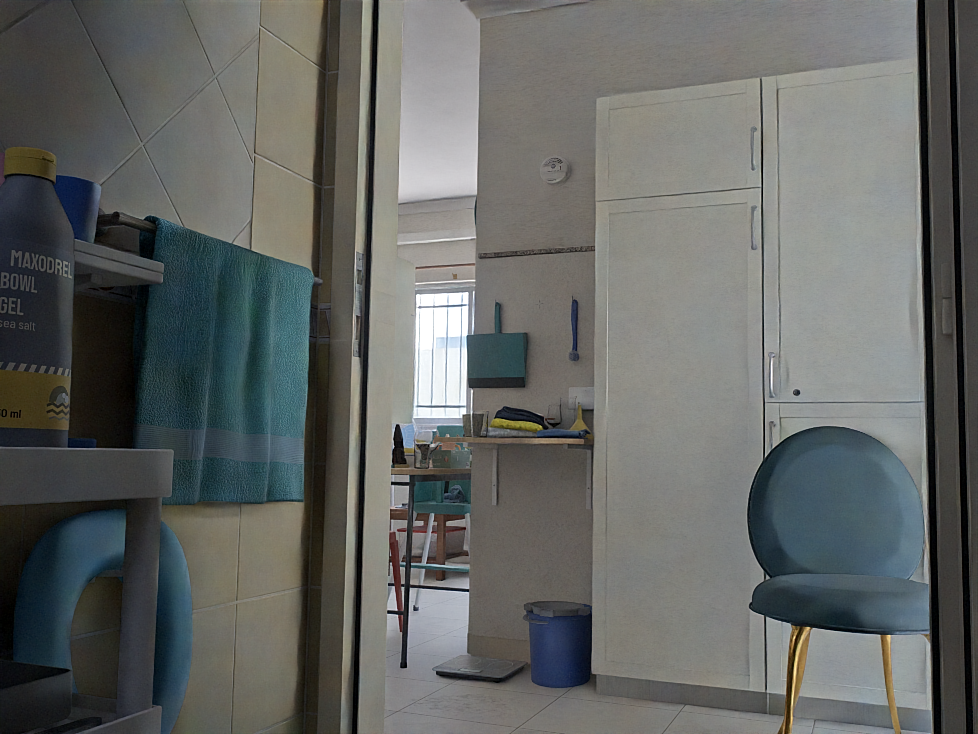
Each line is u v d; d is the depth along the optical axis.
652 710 3.041
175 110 1.333
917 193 2.929
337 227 1.664
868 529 2.737
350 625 1.611
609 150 3.326
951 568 1.257
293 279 1.483
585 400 3.665
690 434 3.134
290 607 1.571
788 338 3.043
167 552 1.225
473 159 6.269
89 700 0.940
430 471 3.648
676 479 3.138
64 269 0.844
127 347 1.240
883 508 2.744
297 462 1.485
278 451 1.445
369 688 1.667
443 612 4.838
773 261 3.074
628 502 3.191
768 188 3.100
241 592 1.452
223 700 1.408
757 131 3.130
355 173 1.660
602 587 3.191
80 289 1.053
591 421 3.690
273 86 1.551
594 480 3.234
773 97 3.120
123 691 0.890
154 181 1.291
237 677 1.440
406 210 7.433
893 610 2.237
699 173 3.199
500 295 3.882
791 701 2.317
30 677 0.928
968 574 1.228
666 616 3.111
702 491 3.103
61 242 0.841
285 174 1.579
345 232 1.657
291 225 1.593
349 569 1.611
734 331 3.109
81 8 1.177
